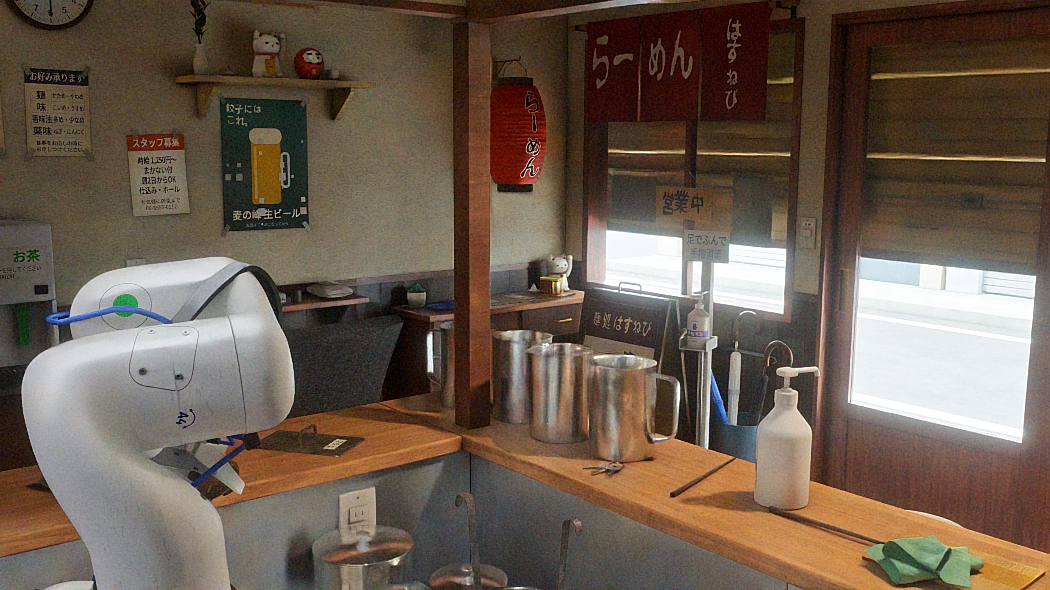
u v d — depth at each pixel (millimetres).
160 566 633
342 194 4228
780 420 1441
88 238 3598
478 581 1437
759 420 4128
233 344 679
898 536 1339
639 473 1603
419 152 4445
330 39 4105
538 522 1703
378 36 4243
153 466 650
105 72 3564
